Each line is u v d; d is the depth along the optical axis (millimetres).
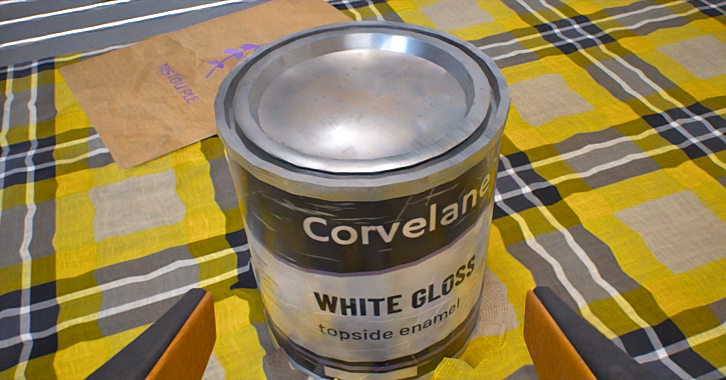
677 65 442
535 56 458
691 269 309
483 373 268
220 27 507
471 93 221
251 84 227
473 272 244
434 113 219
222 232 340
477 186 210
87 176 379
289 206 200
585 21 493
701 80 428
